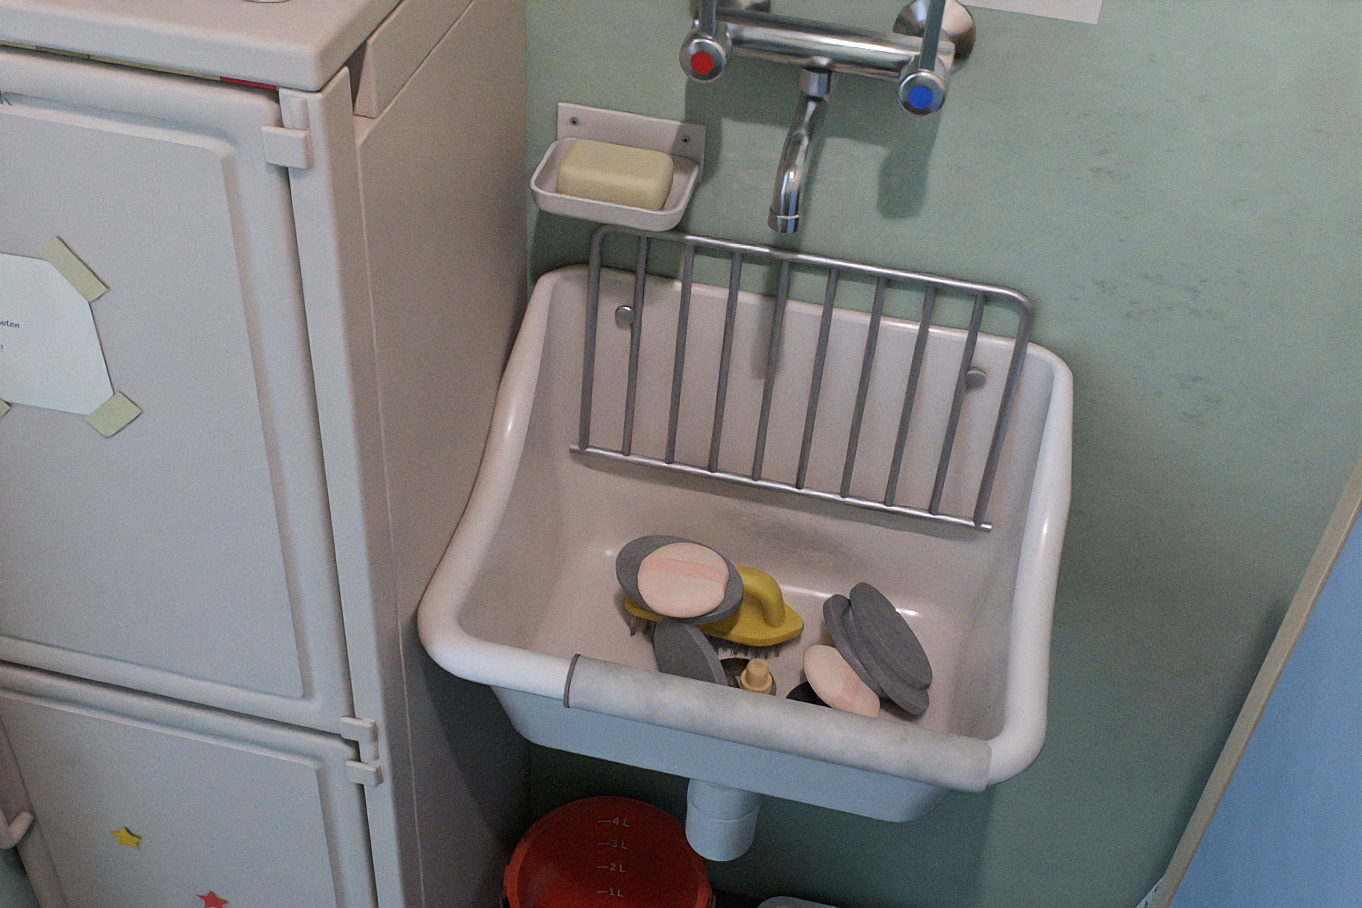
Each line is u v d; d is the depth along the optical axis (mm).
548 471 1349
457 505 1211
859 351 1259
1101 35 1059
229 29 786
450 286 1081
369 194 890
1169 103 1079
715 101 1156
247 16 799
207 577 1069
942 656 1371
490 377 1237
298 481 984
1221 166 1101
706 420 1341
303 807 1228
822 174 1175
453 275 1083
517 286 1267
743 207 1209
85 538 1071
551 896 1702
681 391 1327
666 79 1153
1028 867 1659
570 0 1129
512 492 1254
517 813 1709
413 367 1033
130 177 858
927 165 1151
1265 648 1384
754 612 1358
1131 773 1528
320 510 999
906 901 1746
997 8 1062
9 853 1379
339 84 815
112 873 1363
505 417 1256
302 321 902
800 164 1009
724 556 1428
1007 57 1084
